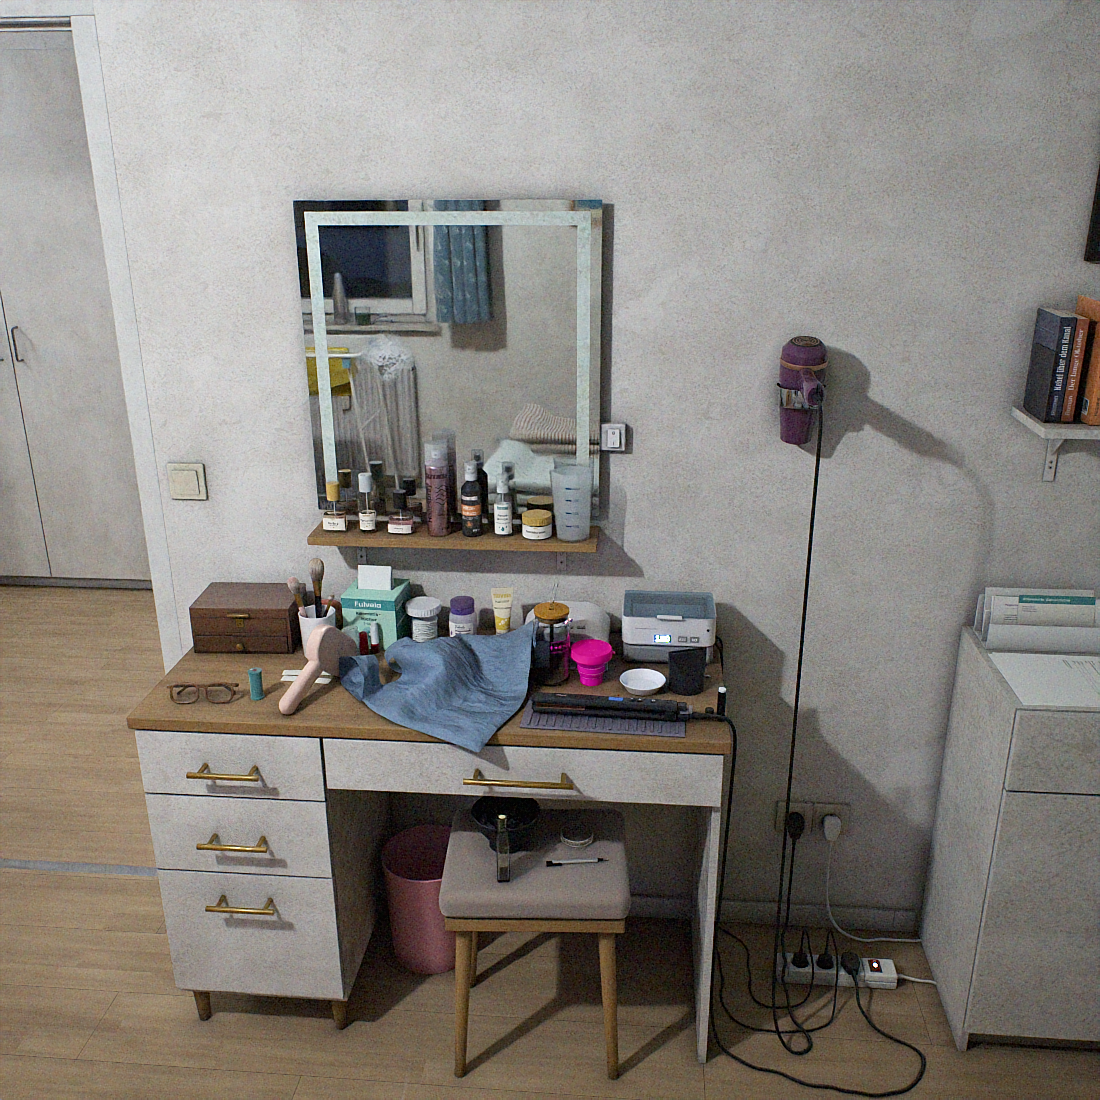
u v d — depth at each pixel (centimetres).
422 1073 217.9
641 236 207.5
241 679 215.4
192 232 215.1
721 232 205.8
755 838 252.5
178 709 203.9
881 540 224.3
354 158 207.3
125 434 433.0
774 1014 221.8
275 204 211.7
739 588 230.9
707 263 208.1
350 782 201.8
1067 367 195.5
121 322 223.1
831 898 256.4
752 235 205.5
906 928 256.0
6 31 211.2
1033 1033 217.0
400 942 243.5
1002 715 201.0
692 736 193.4
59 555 454.9
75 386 427.8
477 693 206.6
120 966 247.2
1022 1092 212.7
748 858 254.6
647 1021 230.6
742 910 258.5
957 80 193.1
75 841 292.3
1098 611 215.6
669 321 212.6
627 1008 234.1
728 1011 232.5
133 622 429.0
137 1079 217.0
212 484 233.8
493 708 202.8
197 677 216.3
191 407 228.1
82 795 313.3
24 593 458.0
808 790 246.7
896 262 204.8
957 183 199.0
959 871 224.9
